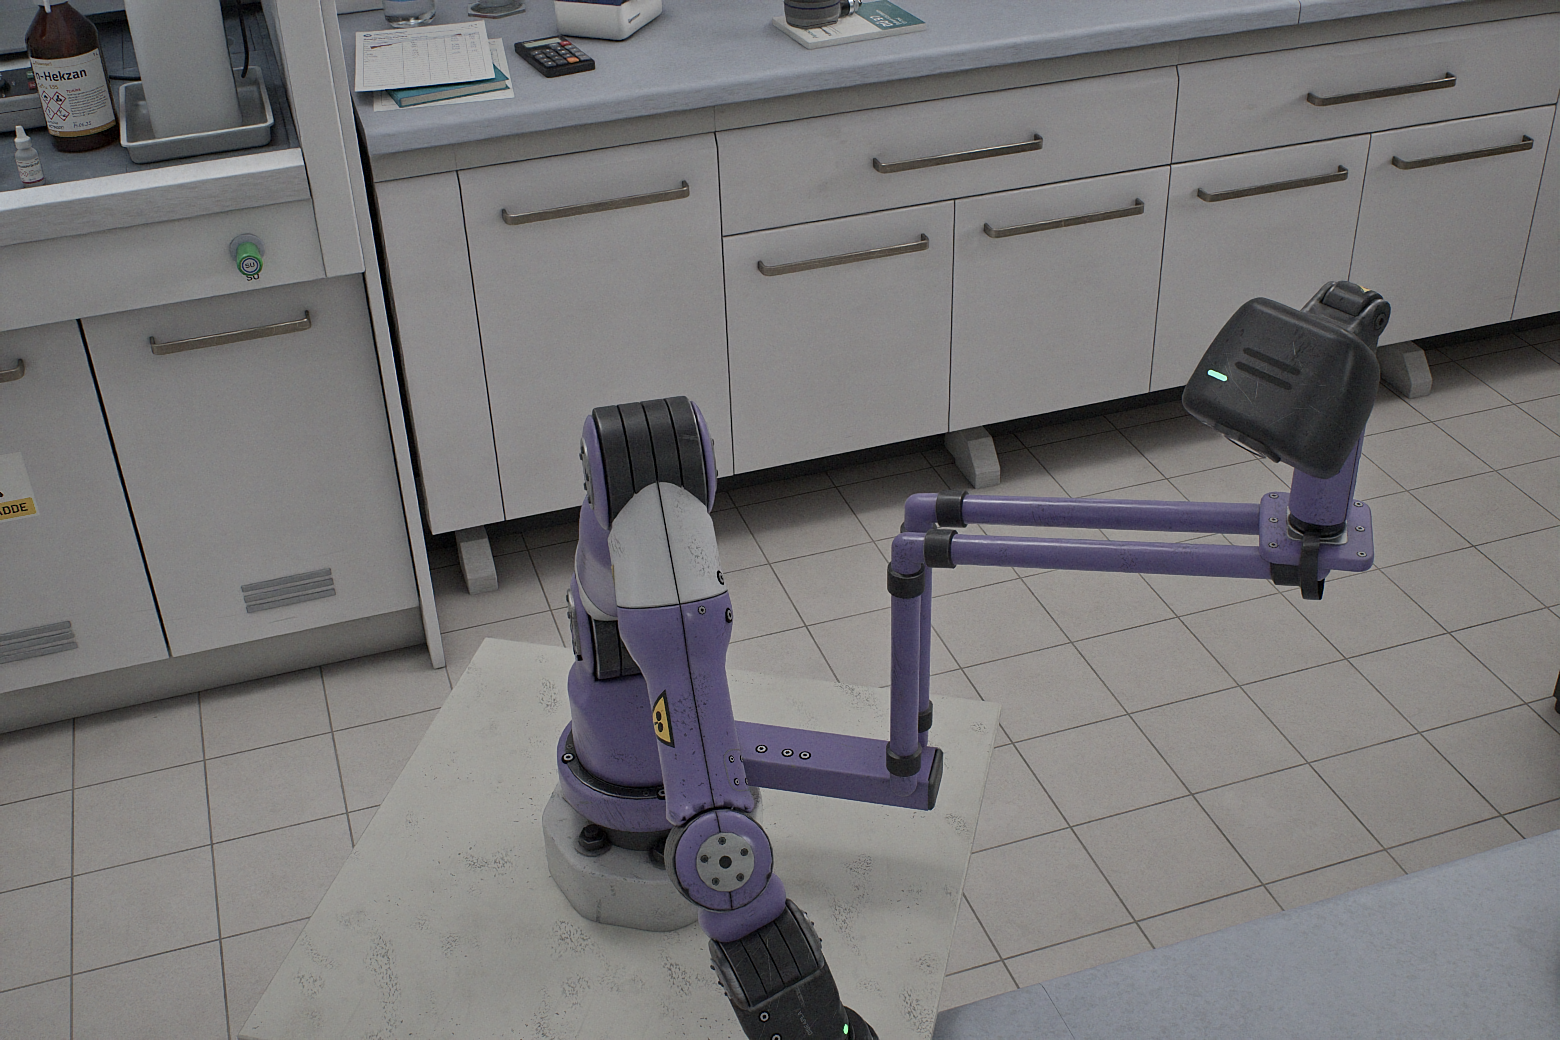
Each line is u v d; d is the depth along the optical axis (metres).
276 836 2.573
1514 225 3.357
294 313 2.529
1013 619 2.967
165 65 2.412
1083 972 1.152
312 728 2.780
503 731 1.328
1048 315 3.117
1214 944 1.168
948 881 1.181
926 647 1.118
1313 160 3.125
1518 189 3.314
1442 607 2.956
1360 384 0.832
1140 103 2.950
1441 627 2.909
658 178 2.742
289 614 2.787
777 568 3.116
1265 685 2.797
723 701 0.846
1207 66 2.964
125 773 2.701
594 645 1.067
